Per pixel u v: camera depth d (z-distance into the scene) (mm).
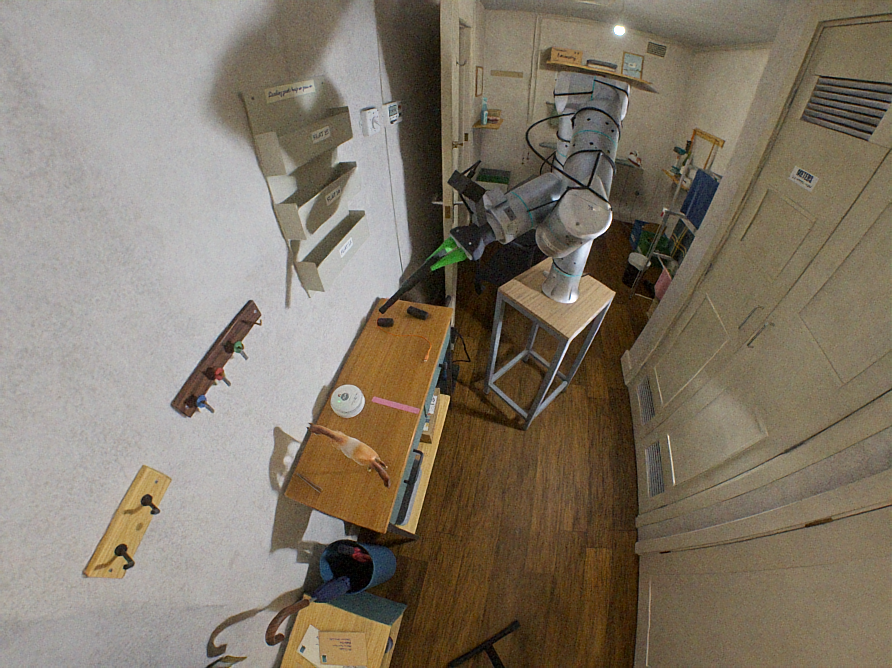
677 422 1134
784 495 469
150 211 270
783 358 594
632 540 1136
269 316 587
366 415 824
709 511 747
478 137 2956
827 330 444
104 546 189
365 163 862
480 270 2245
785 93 485
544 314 1069
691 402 1061
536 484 1394
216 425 448
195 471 388
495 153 3263
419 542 1194
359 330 1068
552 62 2133
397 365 948
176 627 266
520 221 596
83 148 157
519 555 1146
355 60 623
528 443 1556
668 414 1226
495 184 3041
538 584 1041
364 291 1058
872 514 233
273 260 569
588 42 2057
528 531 1226
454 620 936
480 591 1031
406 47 870
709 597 572
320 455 730
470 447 1546
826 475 366
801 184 511
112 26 127
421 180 1438
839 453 349
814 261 491
